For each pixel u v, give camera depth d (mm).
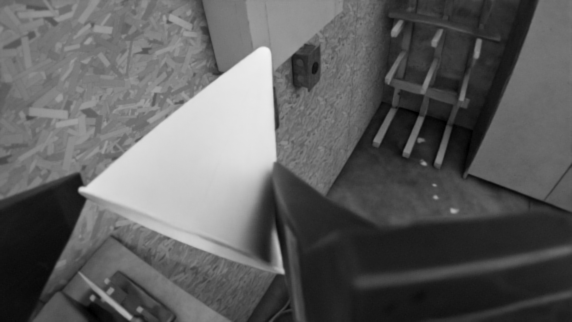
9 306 65
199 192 80
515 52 1107
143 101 460
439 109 1899
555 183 1304
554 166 1256
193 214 76
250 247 81
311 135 1138
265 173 100
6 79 273
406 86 1817
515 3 1269
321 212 60
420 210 1512
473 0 1373
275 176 85
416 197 1566
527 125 1216
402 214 1505
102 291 335
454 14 1472
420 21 1350
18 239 70
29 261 73
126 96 430
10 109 287
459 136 1839
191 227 74
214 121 98
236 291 1013
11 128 294
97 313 378
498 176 1470
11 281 67
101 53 370
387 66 1891
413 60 1774
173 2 441
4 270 65
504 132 1301
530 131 1225
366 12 1223
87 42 347
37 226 77
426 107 1862
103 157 427
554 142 1187
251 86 114
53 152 353
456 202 1527
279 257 96
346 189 1628
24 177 325
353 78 1355
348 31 1117
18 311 67
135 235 533
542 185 1354
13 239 69
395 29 1325
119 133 440
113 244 466
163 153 86
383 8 1419
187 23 481
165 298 406
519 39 1080
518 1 1255
